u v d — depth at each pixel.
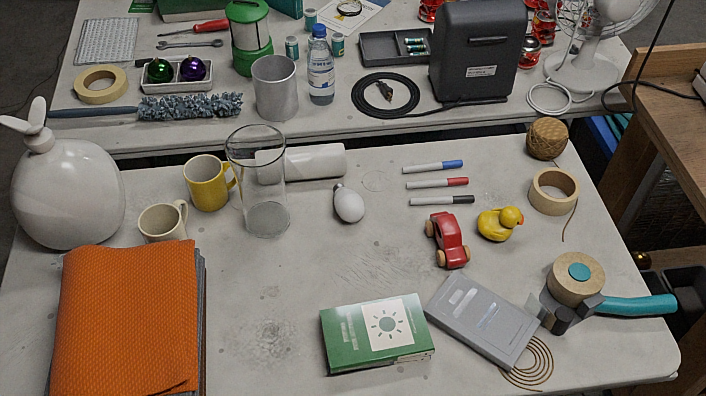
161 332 0.986
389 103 1.479
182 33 1.659
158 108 1.403
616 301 1.075
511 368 1.020
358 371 1.035
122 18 1.693
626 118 1.965
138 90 1.504
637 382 1.041
